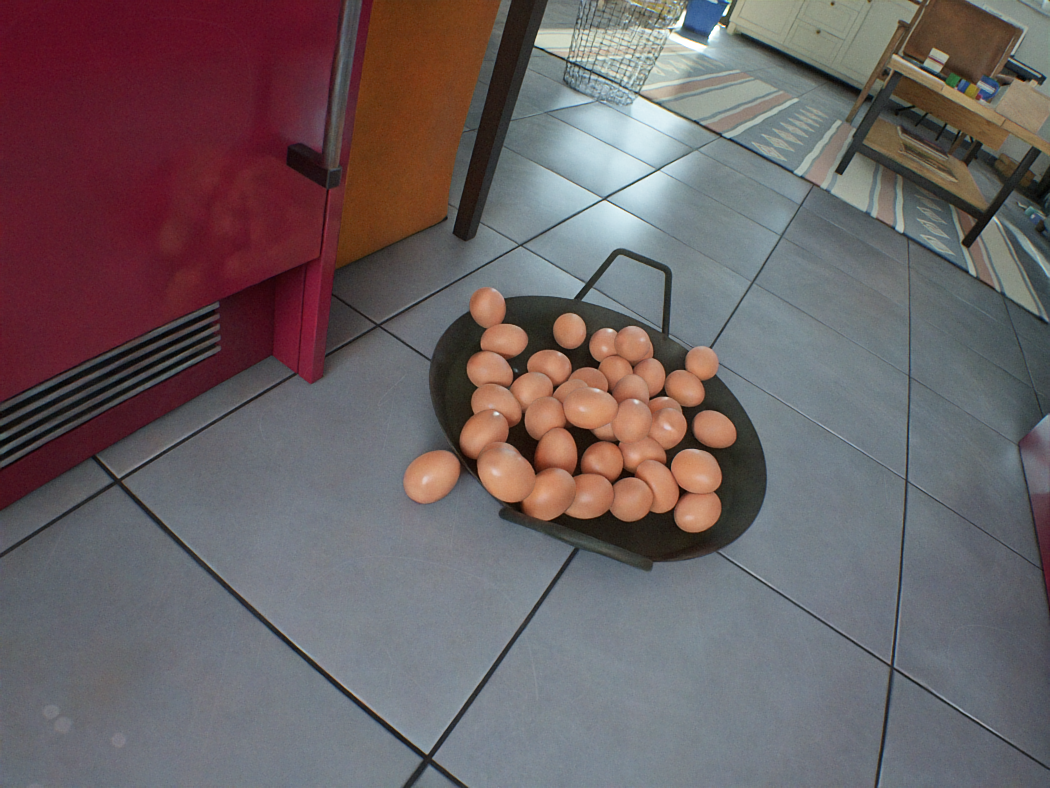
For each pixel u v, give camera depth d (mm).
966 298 1504
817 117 2883
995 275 1789
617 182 1288
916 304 1329
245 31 323
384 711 409
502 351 699
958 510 785
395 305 749
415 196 829
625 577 553
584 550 562
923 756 490
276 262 463
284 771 361
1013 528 794
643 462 610
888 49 2918
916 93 2180
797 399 864
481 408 619
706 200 1380
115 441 487
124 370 454
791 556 631
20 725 326
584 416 601
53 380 398
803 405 857
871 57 4356
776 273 1186
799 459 760
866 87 3052
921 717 521
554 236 1011
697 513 589
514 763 407
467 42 720
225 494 495
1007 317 1516
